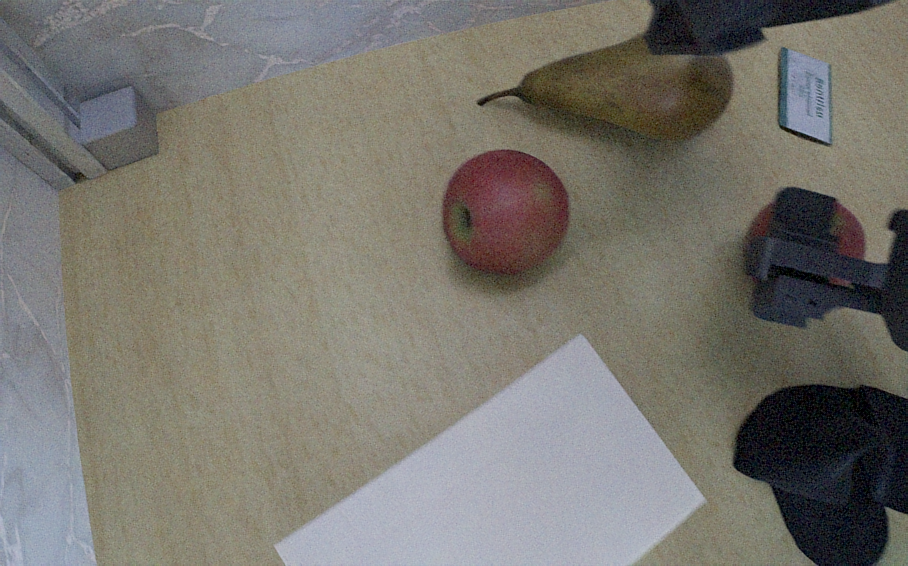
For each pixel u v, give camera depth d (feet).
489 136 1.182
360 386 0.991
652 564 0.891
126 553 0.872
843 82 1.286
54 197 1.096
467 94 1.220
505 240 0.893
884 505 0.914
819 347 1.033
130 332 1.012
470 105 1.210
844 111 1.251
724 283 1.077
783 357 1.025
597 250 1.095
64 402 0.932
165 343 1.007
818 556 0.886
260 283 1.054
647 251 1.097
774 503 0.927
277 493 0.921
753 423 0.952
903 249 0.637
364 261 1.075
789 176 1.174
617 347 1.026
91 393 0.968
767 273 0.666
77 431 0.942
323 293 1.050
